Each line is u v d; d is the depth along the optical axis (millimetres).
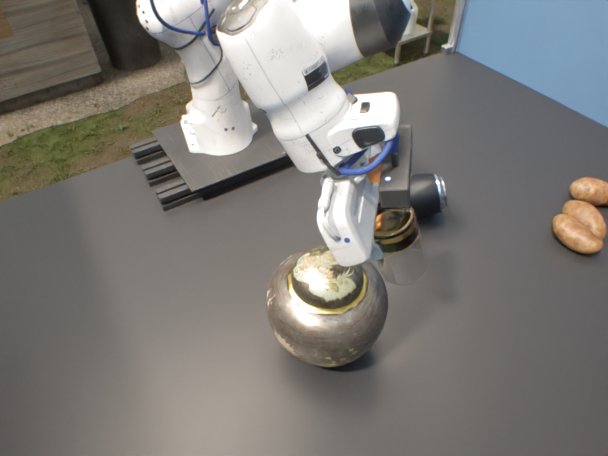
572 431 648
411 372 722
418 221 964
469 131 1200
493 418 666
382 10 427
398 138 450
